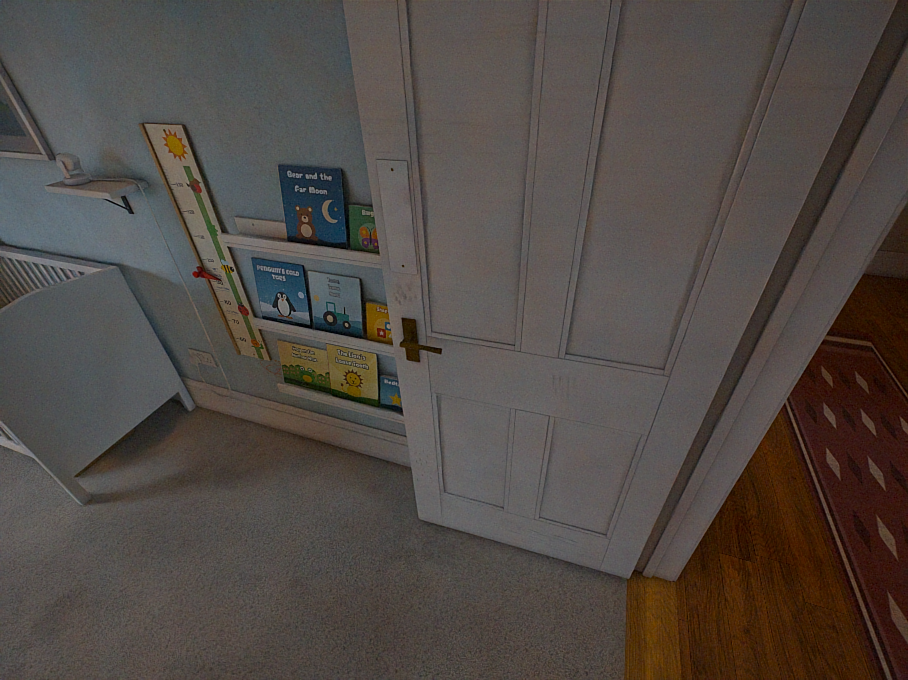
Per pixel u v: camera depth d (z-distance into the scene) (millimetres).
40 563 1747
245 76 1221
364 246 1364
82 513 1925
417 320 1189
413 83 844
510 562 1693
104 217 1796
